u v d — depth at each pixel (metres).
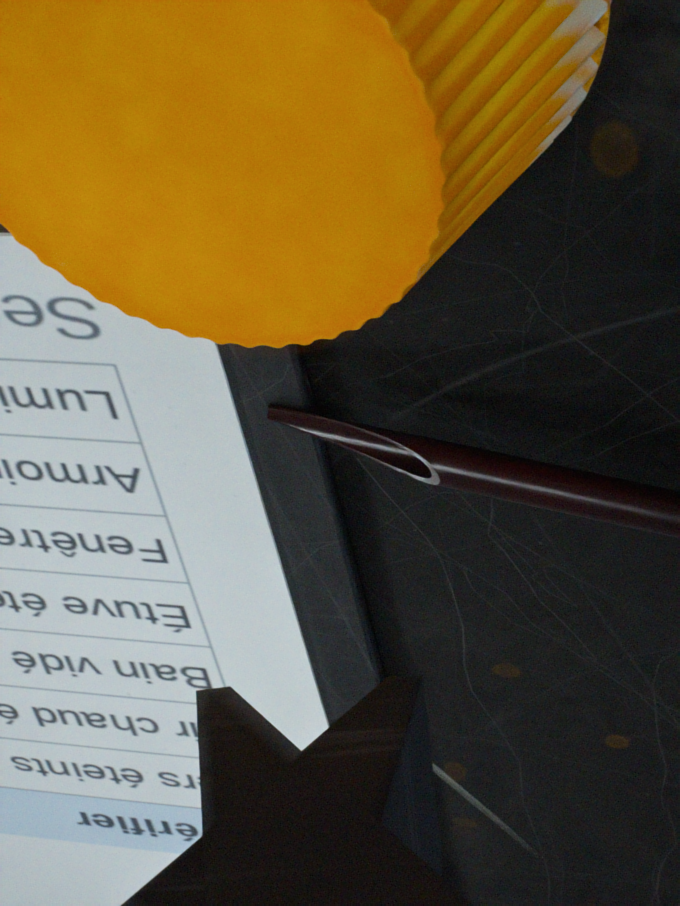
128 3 0.216
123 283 0.241
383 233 0.223
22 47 0.225
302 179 0.222
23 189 0.238
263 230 0.229
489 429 0.336
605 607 0.361
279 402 0.336
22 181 0.237
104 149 0.230
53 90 0.227
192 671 0.390
